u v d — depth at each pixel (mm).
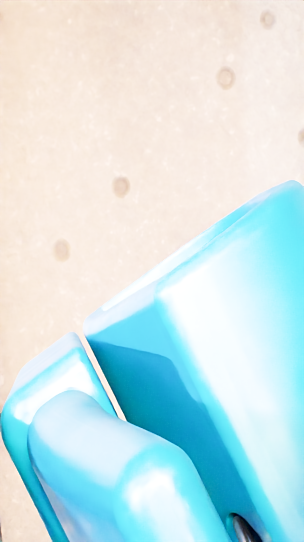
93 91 379
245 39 382
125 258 376
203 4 382
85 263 376
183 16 381
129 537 72
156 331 103
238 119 380
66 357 96
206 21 382
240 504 104
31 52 379
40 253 375
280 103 381
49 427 86
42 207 376
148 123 379
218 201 378
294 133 380
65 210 376
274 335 101
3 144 377
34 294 374
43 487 91
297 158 380
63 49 380
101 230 376
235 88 381
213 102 380
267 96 381
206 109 380
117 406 373
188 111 380
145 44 380
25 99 378
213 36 381
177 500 72
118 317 108
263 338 101
